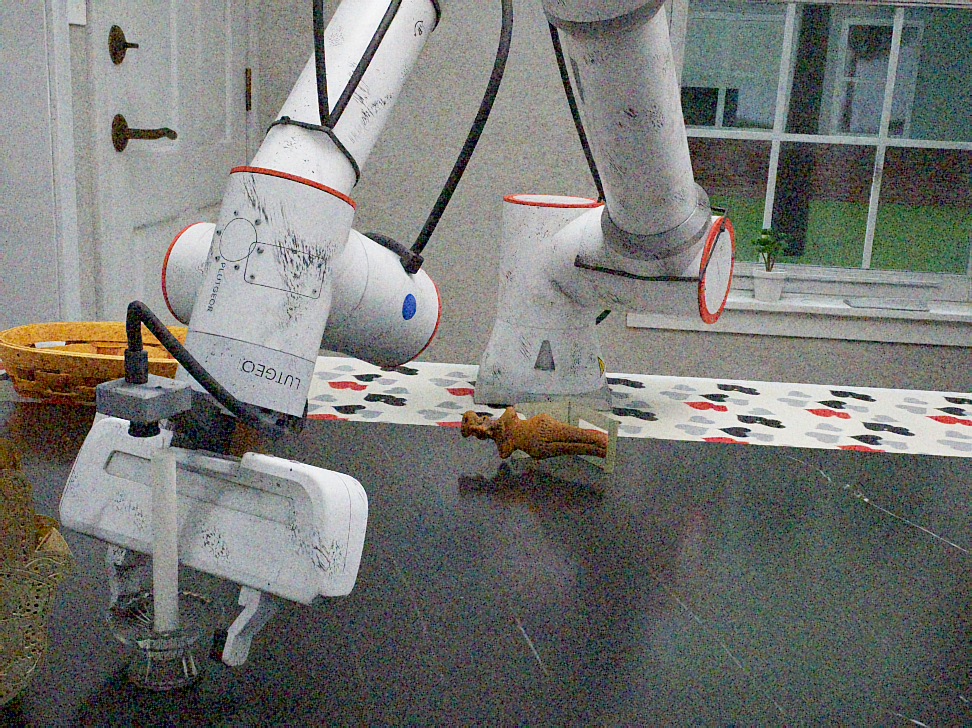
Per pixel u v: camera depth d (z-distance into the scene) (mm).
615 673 686
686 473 1061
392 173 2889
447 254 2930
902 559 883
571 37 982
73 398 1188
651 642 727
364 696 646
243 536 638
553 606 771
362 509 647
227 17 2619
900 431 1240
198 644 696
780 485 1040
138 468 681
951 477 1089
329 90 852
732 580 828
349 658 688
